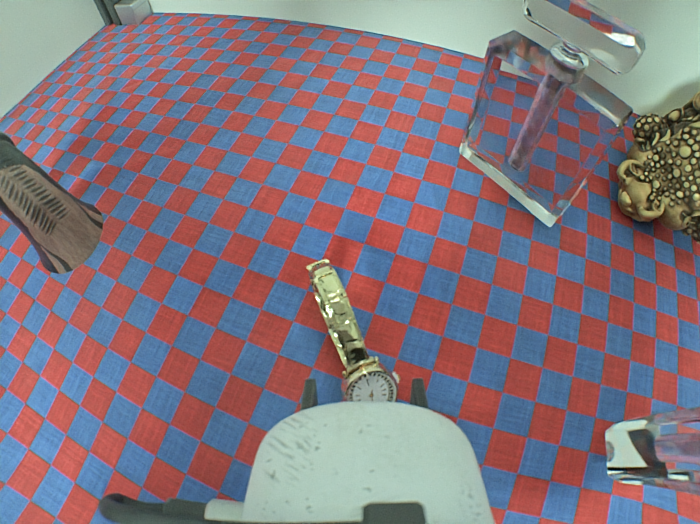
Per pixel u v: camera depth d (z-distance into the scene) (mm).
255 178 240
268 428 170
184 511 97
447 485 90
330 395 178
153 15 364
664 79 241
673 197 191
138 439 165
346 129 260
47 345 186
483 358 185
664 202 196
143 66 311
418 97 277
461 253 214
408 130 259
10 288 203
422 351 188
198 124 267
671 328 188
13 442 159
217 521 59
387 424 107
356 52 306
